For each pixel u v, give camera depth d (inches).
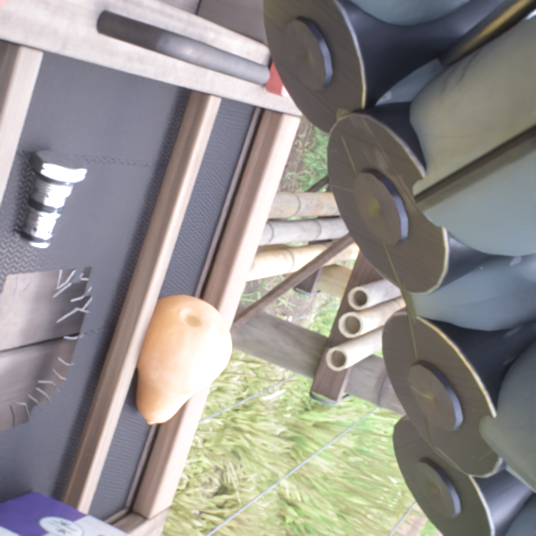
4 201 20.81
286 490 197.53
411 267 3.67
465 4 3.57
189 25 23.21
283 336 83.82
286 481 199.31
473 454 3.88
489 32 3.27
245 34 27.75
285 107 30.62
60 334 27.93
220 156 31.57
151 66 22.30
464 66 3.22
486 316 3.67
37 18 18.02
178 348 27.40
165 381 27.83
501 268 3.61
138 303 26.93
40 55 18.70
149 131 25.37
